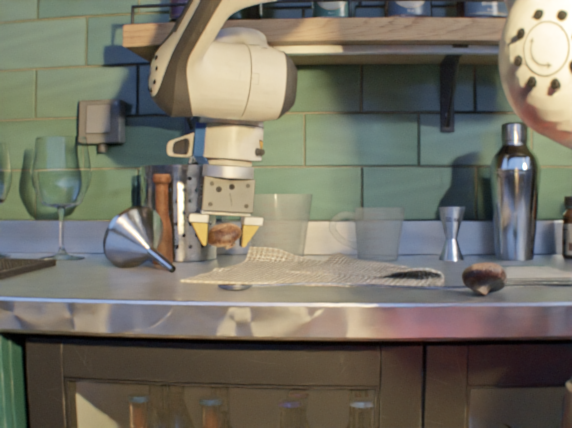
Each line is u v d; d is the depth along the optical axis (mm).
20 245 1429
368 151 1378
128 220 1119
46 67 1426
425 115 1367
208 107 950
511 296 824
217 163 1054
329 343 856
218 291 889
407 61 1335
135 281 984
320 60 1331
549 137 402
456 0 1142
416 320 792
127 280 995
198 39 874
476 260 1253
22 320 830
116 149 1417
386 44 1178
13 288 901
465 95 1360
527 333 783
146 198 1263
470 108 1360
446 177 1367
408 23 1139
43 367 875
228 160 1051
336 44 1181
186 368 860
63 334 899
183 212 1277
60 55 1422
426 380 837
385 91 1372
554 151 1349
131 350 865
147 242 1120
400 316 794
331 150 1383
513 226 1227
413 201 1373
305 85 1384
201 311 811
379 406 847
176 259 1245
